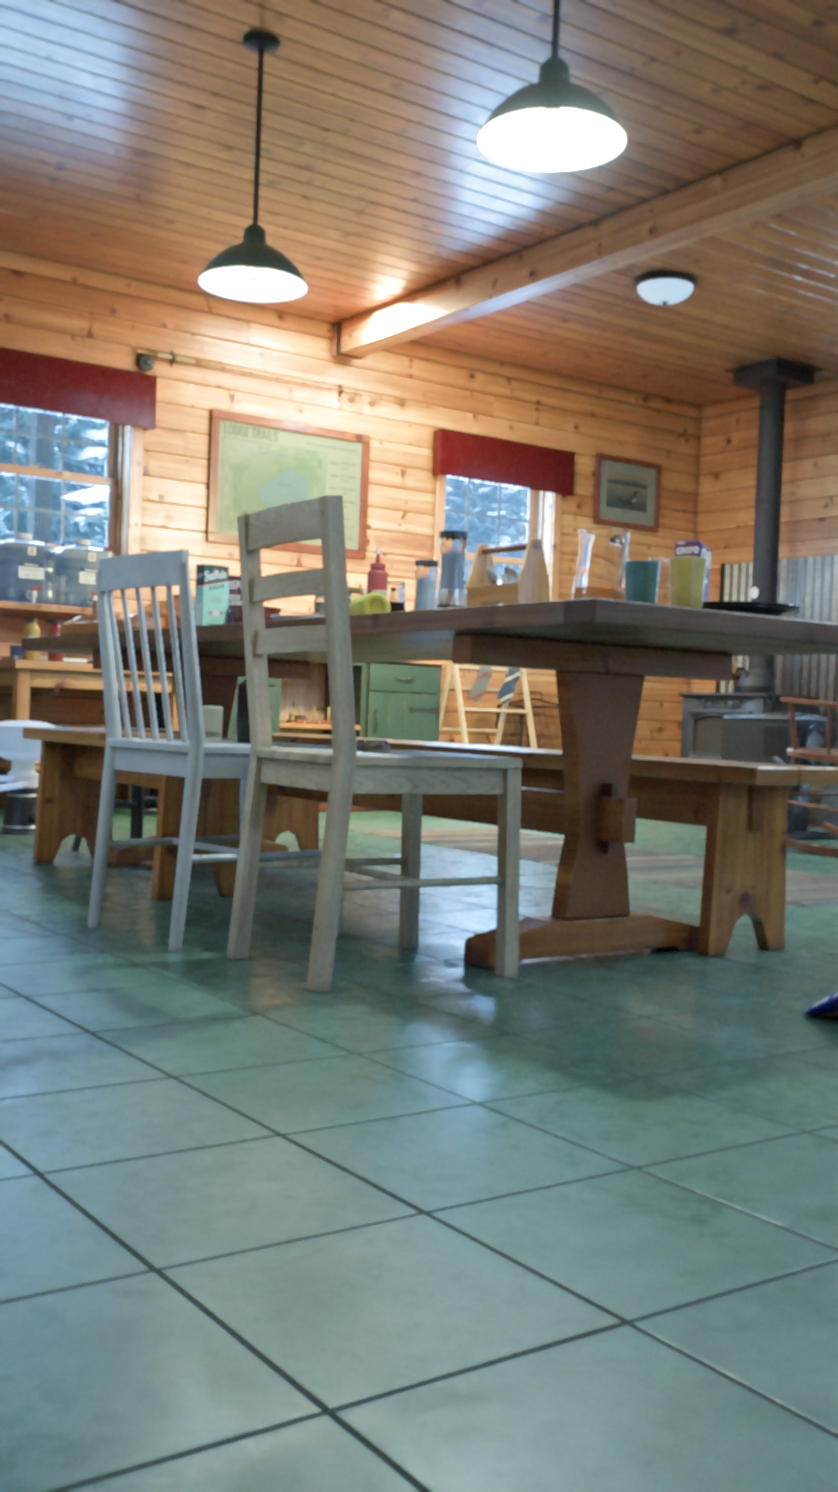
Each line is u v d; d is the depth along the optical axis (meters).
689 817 3.486
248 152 5.505
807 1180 1.670
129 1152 1.679
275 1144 1.731
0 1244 1.381
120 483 7.302
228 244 6.601
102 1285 1.293
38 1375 1.115
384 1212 1.509
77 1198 1.517
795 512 8.918
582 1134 1.822
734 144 5.254
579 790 3.142
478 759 2.848
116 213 6.241
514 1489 0.976
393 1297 1.290
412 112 5.080
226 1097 1.932
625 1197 1.586
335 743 2.705
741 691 8.293
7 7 4.427
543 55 4.607
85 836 4.728
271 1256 1.376
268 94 4.976
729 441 9.384
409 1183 1.605
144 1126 1.785
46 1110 1.839
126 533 7.250
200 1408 1.073
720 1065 2.221
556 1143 1.779
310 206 6.064
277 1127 1.802
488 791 2.883
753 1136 1.841
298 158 5.543
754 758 7.004
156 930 3.347
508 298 6.682
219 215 6.218
